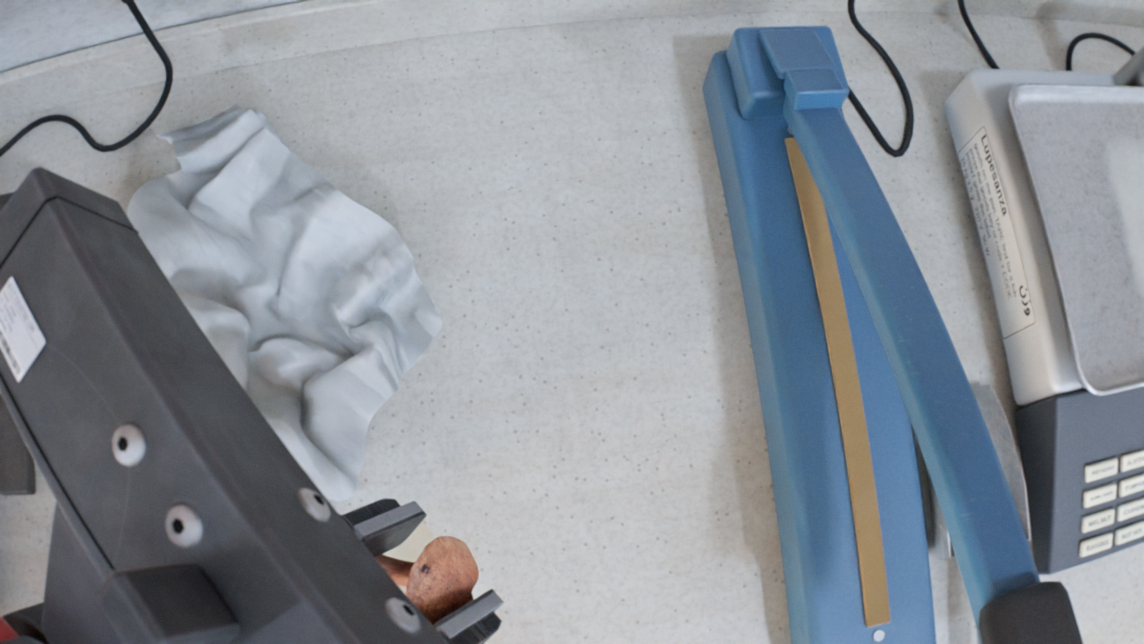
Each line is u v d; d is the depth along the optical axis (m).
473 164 0.621
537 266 0.602
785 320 0.531
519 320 0.593
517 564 0.552
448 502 0.561
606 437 0.574
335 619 0.104
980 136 0.575
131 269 0.135
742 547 0.556
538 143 0.626
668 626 0.542
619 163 0.623
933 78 0.649
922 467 0.569
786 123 0.565
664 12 0.648
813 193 0.549
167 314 0.134
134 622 0.089
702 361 0.587
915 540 0.496
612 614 0.544
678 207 0.615
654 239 0.609
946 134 0.636
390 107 0.632
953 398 0.378
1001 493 0.345
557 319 0.593
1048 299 0.527
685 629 0.541
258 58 0.634
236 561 0.107
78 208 0.133
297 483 0.127
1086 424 0.513
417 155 0.623
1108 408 0.513
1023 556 0.325
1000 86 0.568
